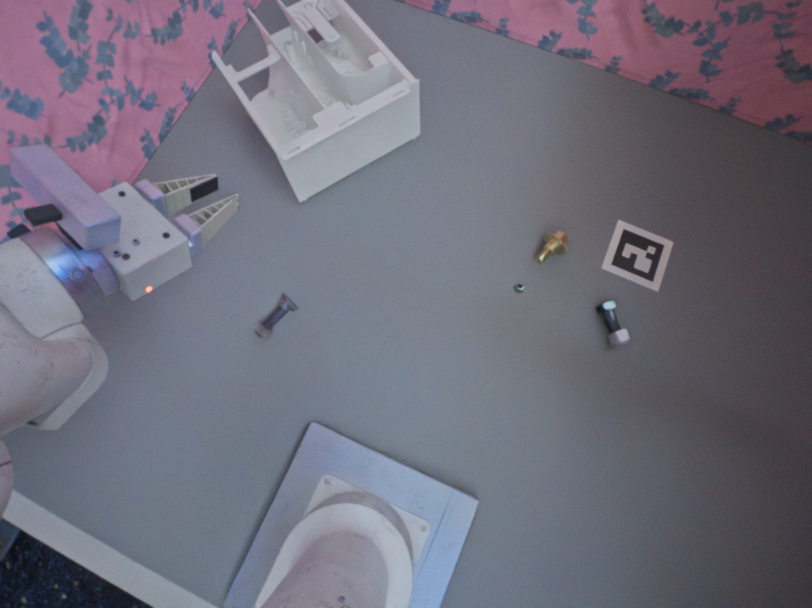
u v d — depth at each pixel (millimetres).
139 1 492
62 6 418
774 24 490
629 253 557
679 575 455
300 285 548
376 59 533
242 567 445
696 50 556
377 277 551
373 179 589
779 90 554
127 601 1137
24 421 258
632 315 534
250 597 437
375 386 513
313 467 472
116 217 294
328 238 566
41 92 434
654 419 500
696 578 454
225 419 504
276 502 462
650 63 599
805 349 520
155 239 363
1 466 142
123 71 510
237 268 556
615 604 448
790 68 525
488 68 640
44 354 254
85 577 1153
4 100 405
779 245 558
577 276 549
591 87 629
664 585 452
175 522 474
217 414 506
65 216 286
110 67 493
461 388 512
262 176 592
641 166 592
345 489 461
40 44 414
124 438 499
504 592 453
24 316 297
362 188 586
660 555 460
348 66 601
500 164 594
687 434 495
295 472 470
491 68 640
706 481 480
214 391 513
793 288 542
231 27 645
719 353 520
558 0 574
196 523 473
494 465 488
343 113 507
